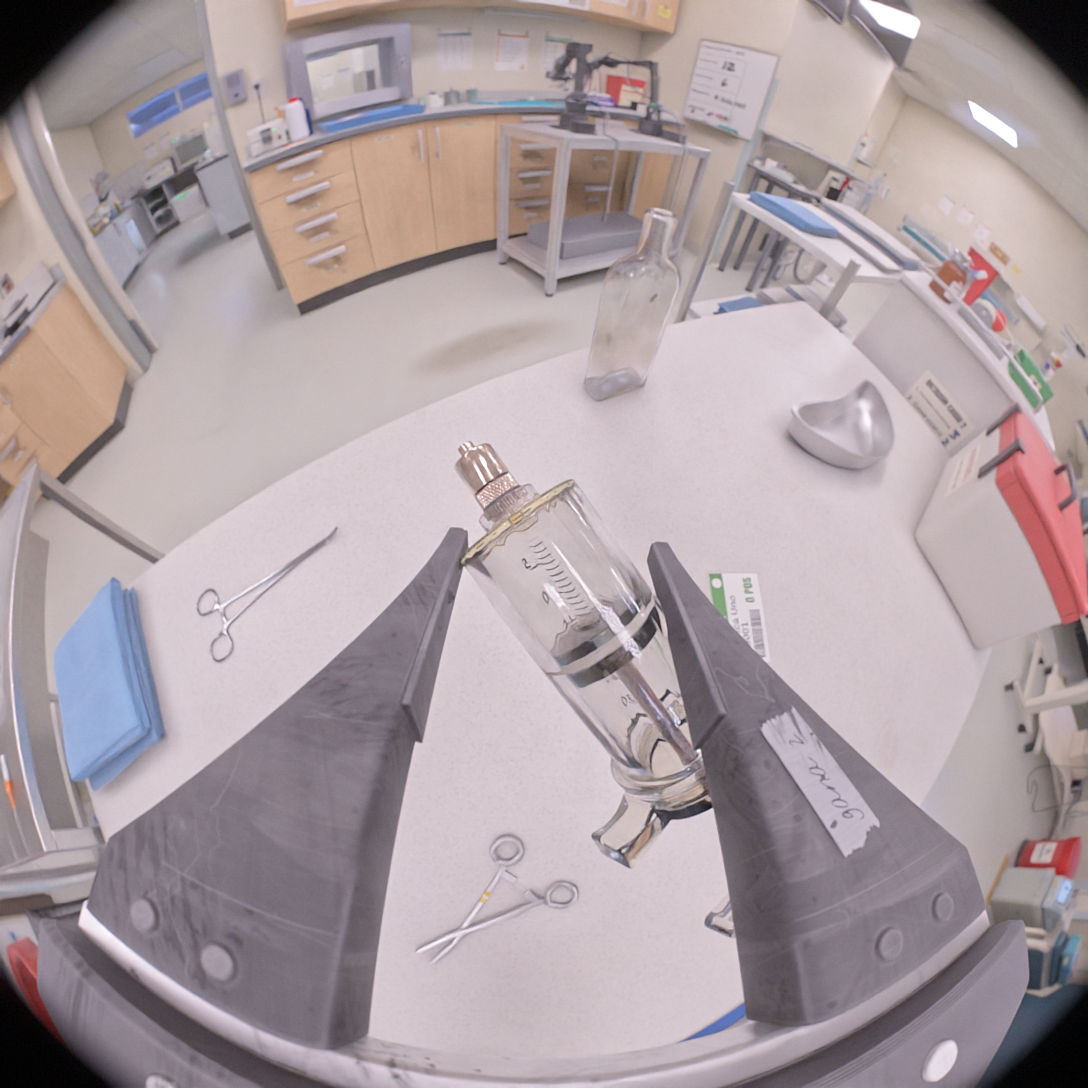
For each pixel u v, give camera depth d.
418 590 0.073
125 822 0.171
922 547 0.372
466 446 0.088
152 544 1.021
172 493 1.114
